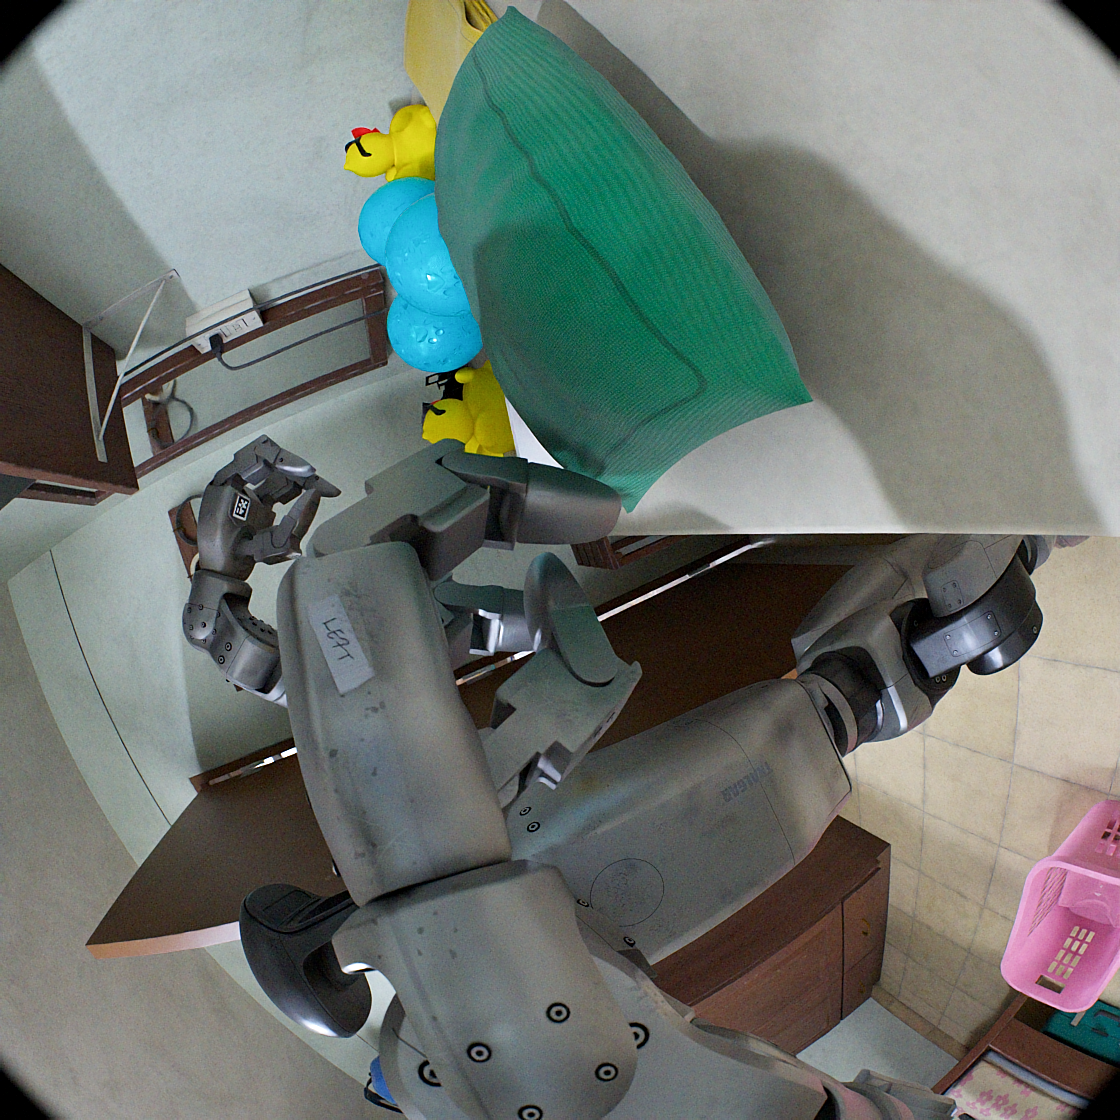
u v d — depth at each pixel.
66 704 1.048
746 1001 1.211
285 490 0.426
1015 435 0.087
